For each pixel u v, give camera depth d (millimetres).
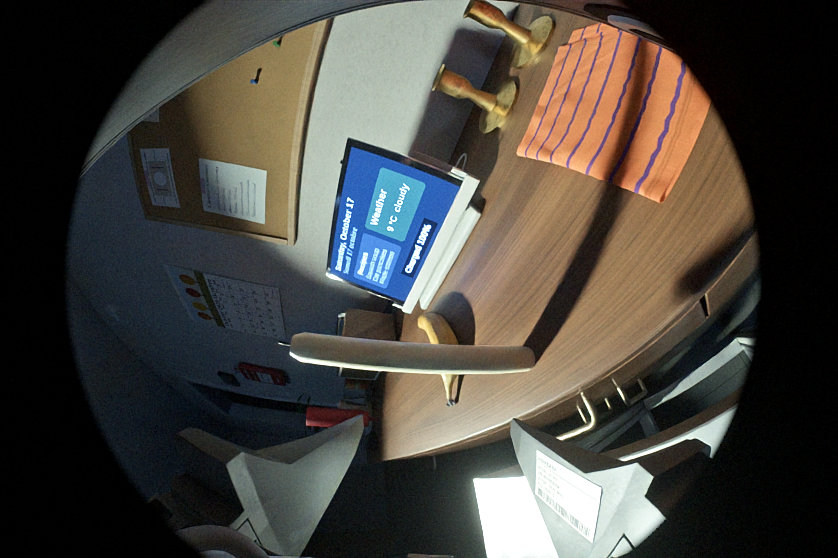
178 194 333
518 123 209
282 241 467
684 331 111
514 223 204
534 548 107
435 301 355
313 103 301
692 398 305
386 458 437
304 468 56
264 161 343
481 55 269
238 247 474
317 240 500
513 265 198
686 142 55
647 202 85
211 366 908
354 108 320
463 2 199
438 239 307
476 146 302
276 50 215
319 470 62
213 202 370
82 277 367
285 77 251
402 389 425
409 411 368
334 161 382
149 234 379
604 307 108
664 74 52
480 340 225
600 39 87
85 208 238
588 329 116
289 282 577
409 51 261
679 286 66
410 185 272
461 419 222
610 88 94
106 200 265
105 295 464
